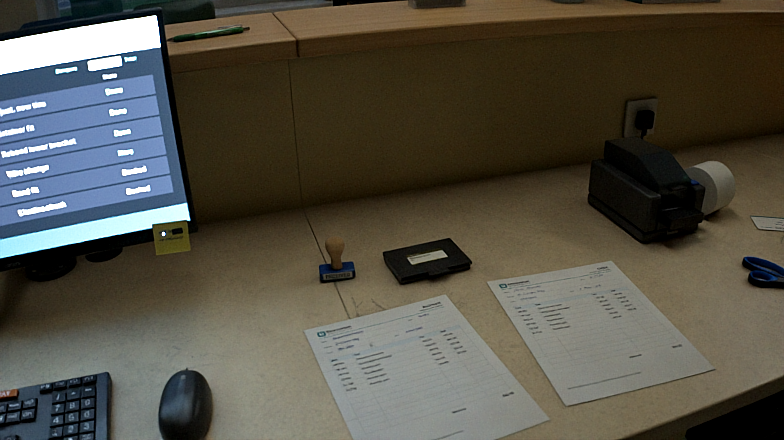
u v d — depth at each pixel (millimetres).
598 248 1016
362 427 685
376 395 730
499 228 1089
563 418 684
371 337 830
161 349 815
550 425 676
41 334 844
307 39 939
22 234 794
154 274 987
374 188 1219
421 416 697
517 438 661
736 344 776
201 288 948
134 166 817
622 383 727
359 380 755
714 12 1137
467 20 1022
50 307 905
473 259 1000
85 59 737
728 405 697
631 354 774
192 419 661
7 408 678
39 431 654
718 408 691
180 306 906
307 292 932
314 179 1173
